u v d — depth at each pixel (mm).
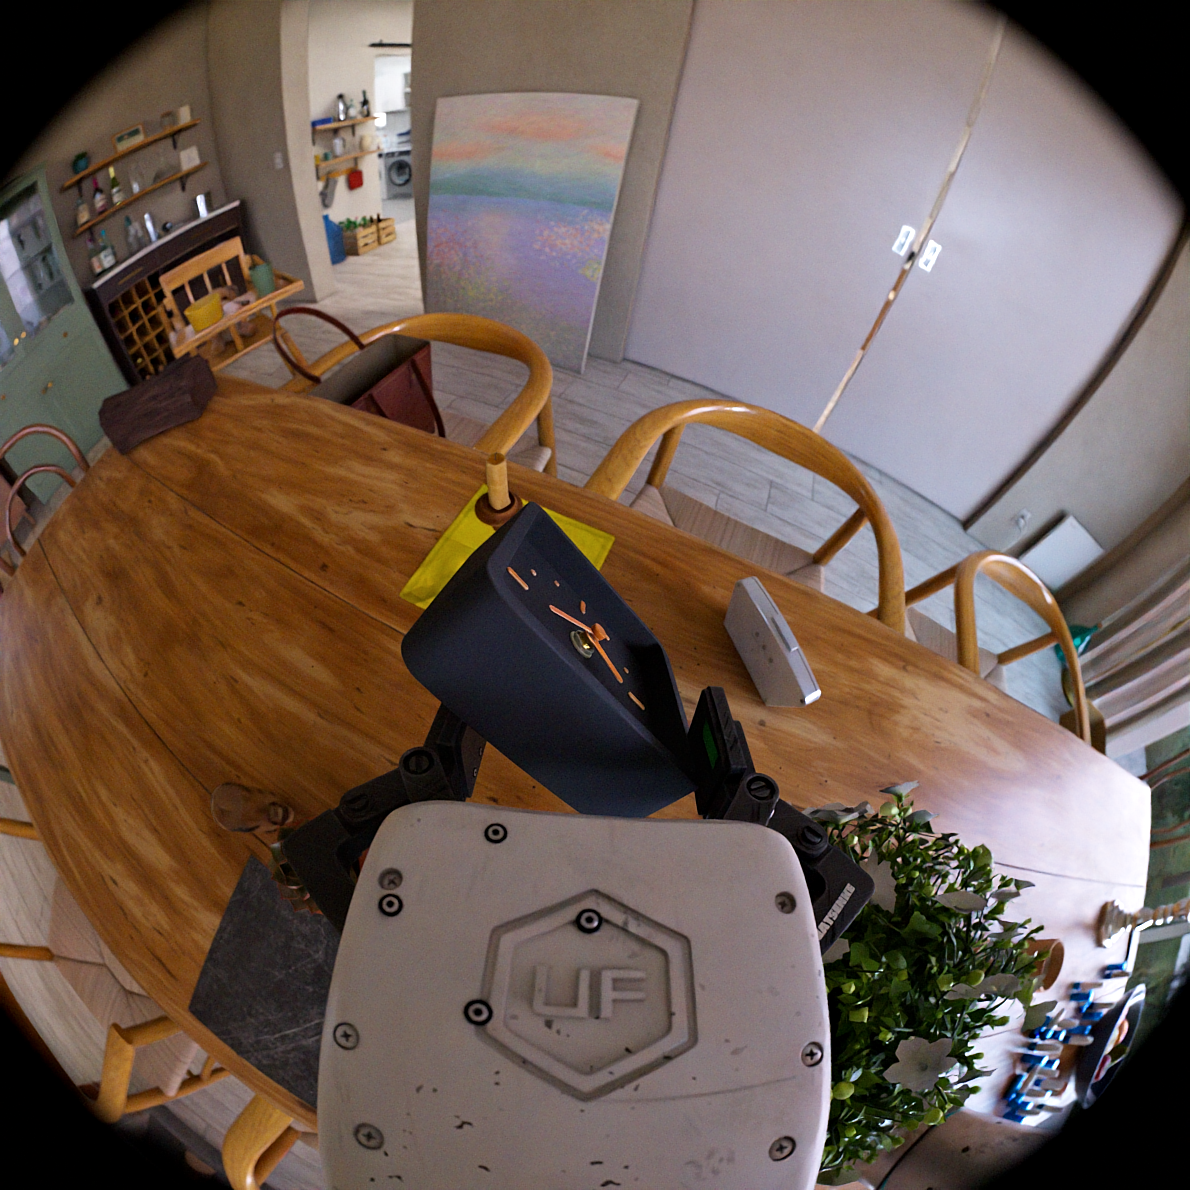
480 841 81
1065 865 322
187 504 476
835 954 112
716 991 55
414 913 65
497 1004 51
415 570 466
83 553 405
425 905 67
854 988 94
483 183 1348
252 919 257
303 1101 157
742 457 1796
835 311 1427
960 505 1795
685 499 1001
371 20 1060
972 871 154
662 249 1529
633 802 141
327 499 503
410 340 833
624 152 1113
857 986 104
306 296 2279
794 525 1630
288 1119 155
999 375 1197
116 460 508
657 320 1839
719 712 139
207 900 253
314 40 921
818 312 1470
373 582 453
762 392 1921
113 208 750
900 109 583
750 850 82
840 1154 51
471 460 559
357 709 383
